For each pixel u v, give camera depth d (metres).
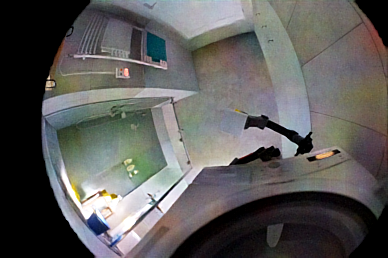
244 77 1.870
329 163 0.233
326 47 0.242
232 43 1.767
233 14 1.095
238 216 0.175
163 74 1.232
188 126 2.401
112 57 0.497
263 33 1.123
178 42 1.540
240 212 0.180
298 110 0.846
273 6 0.453
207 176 0.388
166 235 0.119
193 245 0.114
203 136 2.348
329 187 0.130
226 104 2.069
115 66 0.583
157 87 1.128
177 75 1.522
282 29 0.570
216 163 2.408
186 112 2.341
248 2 0.829
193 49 1.948
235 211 0.181
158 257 0.066
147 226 1.148
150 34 0.841
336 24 0.111
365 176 0.093
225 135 2.206
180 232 0.129
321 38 0.241
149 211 0.899
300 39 0.413
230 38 1.748
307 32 0.313
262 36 1.243
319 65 0.353
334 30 0.141
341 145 0.296
